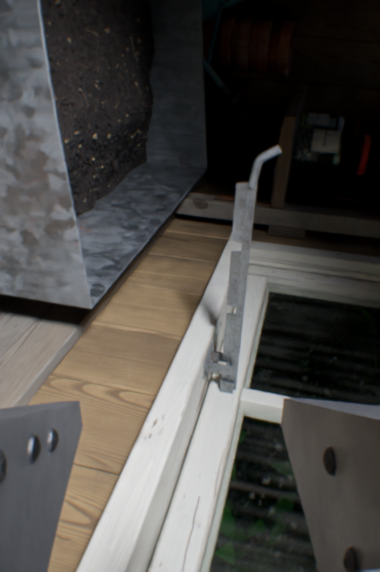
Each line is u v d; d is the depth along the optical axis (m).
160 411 0.472
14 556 0.087
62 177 0.471
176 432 0.452
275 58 1.133
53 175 0.472
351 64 1.248
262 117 1.372
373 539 0.078
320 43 1.241
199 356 0.550
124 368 0.579
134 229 0.743
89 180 0.770
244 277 0.508
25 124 0.452
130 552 0.347
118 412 0.515
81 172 0.731
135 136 0.882
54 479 0.118
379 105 1.280
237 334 0.547
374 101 1.279
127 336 0.636
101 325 0.661
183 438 0.495
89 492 0.428
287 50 1.108
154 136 1.056
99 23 0.734
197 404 0.556
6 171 0.483
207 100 1.386
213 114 1.402
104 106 0.700
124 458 0.463
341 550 0.094
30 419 0.100
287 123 0.836
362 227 0.895
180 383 0.509
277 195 0.904
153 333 0.646
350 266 0.859
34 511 0.101
